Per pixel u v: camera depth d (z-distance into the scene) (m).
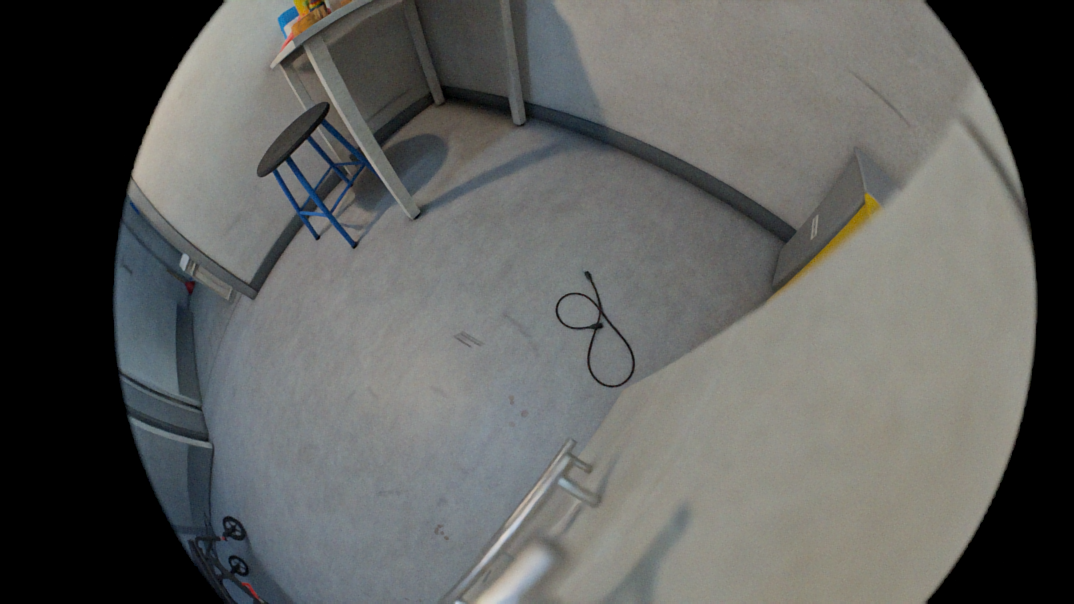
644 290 0.767
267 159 0.452
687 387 0.175
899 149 0.304
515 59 0.765
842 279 0.064
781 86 0.451
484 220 0.861
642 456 0.167
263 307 0.761
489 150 0.993
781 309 0.102
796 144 0.553
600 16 0.548
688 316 0.738
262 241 0.733
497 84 0.996
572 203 0.880
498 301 0.759
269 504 0.448
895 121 0.264
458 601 0.134
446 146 1.021
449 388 0.673
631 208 0.872
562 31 0.648
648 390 0.304
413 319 0.742
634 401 0.346
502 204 0.884
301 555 0.391
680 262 0.799
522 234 0.838
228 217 0.505
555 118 1.014
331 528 0.478
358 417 0.631
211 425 0.503
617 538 0.105
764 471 0.056
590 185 0.909
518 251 0.816
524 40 0.735
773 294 0.760
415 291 0.774
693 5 0.396
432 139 1.050
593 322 0.736
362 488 0.552
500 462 0.607
